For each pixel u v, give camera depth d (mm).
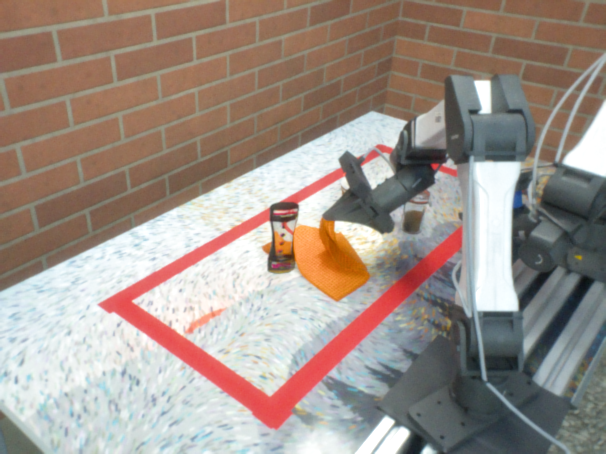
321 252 1189
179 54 1372
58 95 1160
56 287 1075
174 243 1211
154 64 1323
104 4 1172
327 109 2013
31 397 864
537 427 760
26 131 1135
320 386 897
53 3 1090
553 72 1947
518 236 1042
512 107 761
